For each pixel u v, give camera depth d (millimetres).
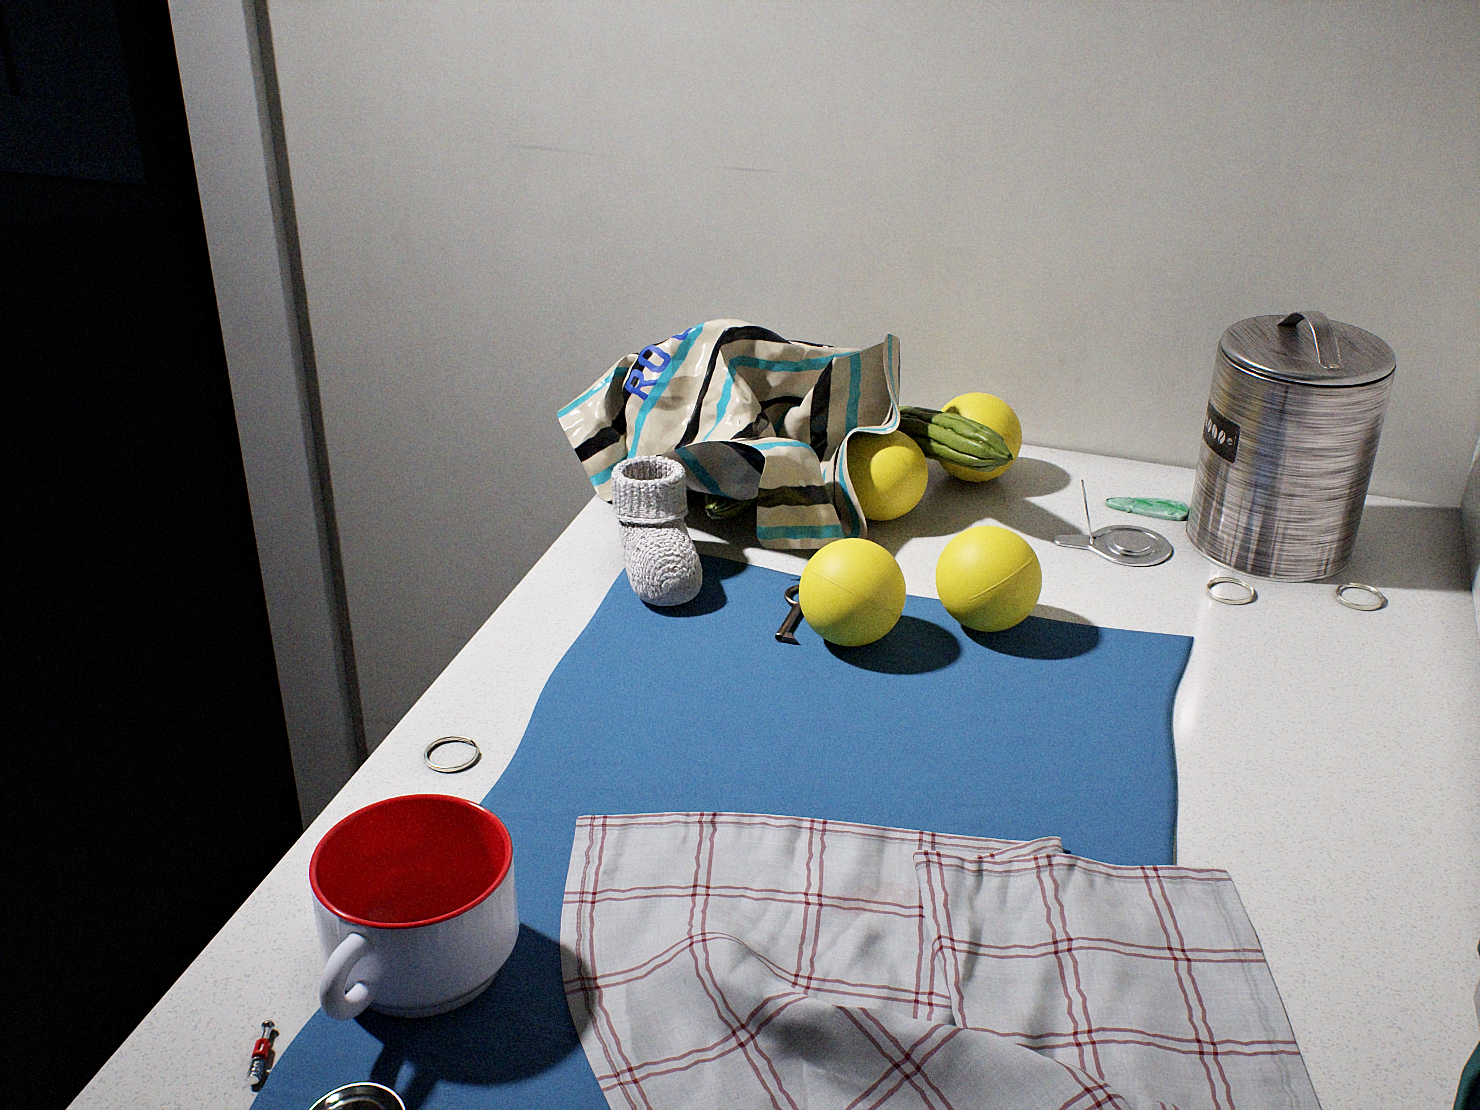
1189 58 1060
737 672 953
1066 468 1190
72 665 2561
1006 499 1147
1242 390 1010
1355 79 1034
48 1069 1845
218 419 3357
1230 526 1051
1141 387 1179
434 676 1545
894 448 1085
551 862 805
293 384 1408
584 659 962
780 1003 680
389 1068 689
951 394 1230
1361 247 1083
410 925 676
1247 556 1051
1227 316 1134
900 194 1167
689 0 1148
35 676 2533
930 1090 656
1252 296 1122
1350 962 750
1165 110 1080
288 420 1429
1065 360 1188
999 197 1145
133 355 3632
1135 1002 717
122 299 3932
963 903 771
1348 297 1101
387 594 1513
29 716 2440
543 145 1239
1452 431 1123
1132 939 754
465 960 696
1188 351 1155
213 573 2812
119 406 3409
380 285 1348
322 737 1612
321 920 696
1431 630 1001
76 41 4564
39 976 1972
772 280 1232
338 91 1273
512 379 1352
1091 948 742
